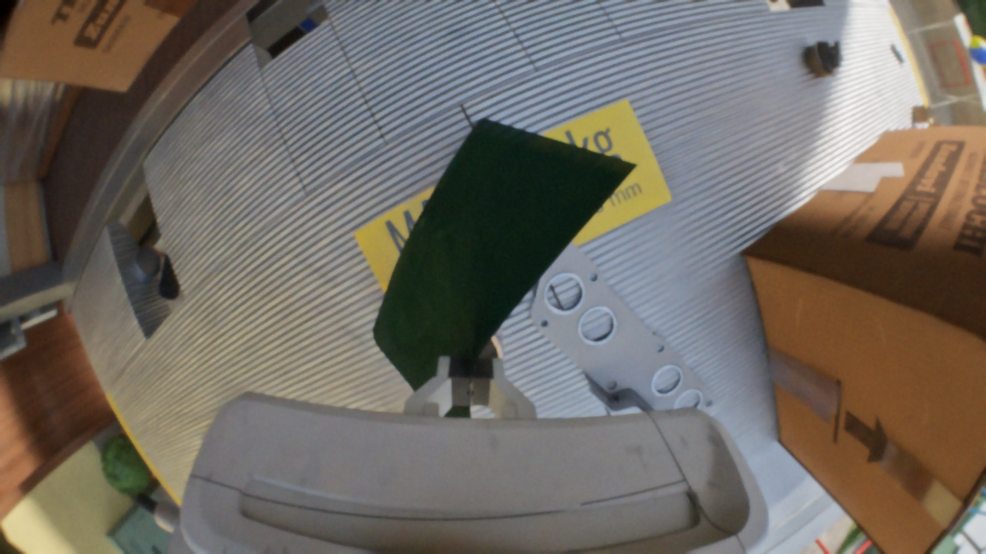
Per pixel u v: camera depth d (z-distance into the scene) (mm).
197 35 261
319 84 292
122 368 366
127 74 238
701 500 84
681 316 348
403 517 80
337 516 76
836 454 237
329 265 332
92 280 329
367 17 277
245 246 326
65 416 786
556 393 364
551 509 86
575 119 306
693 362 361
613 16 281
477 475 95
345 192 317
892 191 198
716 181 318
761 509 70
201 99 284
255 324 346
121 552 587
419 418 114
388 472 91
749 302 347
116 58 193
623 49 290
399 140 308
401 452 99
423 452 100
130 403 384
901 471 121
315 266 332
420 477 92
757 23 273
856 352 186
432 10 279
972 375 54
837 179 300
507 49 290
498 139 235
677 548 65
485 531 79
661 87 298
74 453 680
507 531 80
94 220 305
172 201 310
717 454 98
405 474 92
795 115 298
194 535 51
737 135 307
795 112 297
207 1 249
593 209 141
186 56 266
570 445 107
